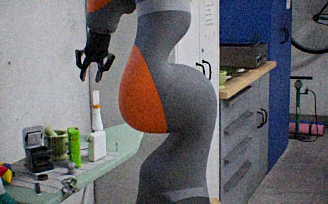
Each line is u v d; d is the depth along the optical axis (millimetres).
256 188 4065
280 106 4622
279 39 4416
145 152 2618
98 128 2246
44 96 2351
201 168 1363
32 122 2286
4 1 2079
